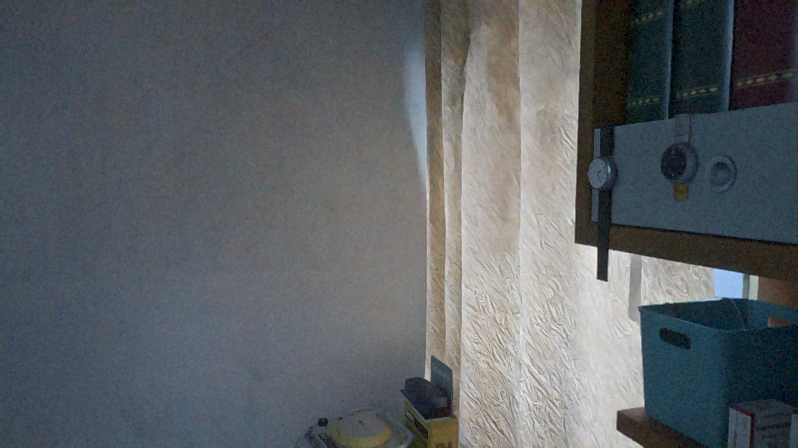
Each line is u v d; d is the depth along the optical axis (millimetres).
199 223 1375
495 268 1134
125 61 1297
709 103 524
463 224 1145
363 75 1473
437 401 1231
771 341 562
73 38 1261
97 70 1281
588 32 635
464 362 1161
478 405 1159
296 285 1461
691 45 541
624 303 794
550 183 936
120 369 1345
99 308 1320
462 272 1166
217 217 1387
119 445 1357
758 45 473
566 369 943
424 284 1573
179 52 1331
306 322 1477
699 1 531
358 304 1517
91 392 1329
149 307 1354
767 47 466
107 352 1333
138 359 1355
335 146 1465
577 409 935
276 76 1405
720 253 473
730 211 465
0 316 1259
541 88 925
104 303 1323
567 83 927
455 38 1236
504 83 1090
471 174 1126
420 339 1582
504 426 1167
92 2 1268
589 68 634
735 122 459
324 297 1487
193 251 1376
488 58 1087
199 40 1343
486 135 1105
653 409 631
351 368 1525
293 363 1474
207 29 1347
